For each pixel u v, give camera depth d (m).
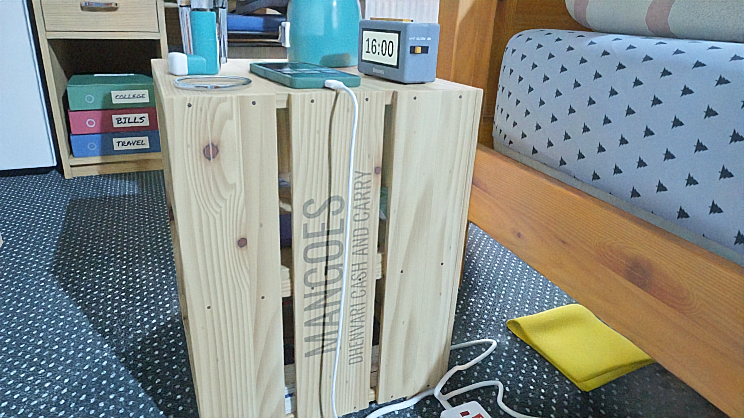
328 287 0.531
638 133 0.509
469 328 0.831
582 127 0.587
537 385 0.705
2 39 1.265
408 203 0.534
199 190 0.435
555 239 0.587
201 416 0.524
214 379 0.513
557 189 0.576
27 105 1.343
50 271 0.946
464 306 0.894
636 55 0.514
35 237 1.081
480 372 0.727
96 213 1.221
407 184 0.524
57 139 1.538
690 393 0.697
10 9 1.249
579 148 0.594
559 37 0.630
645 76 0.498
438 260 0.582
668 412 0.661
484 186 0.725
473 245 1.139
